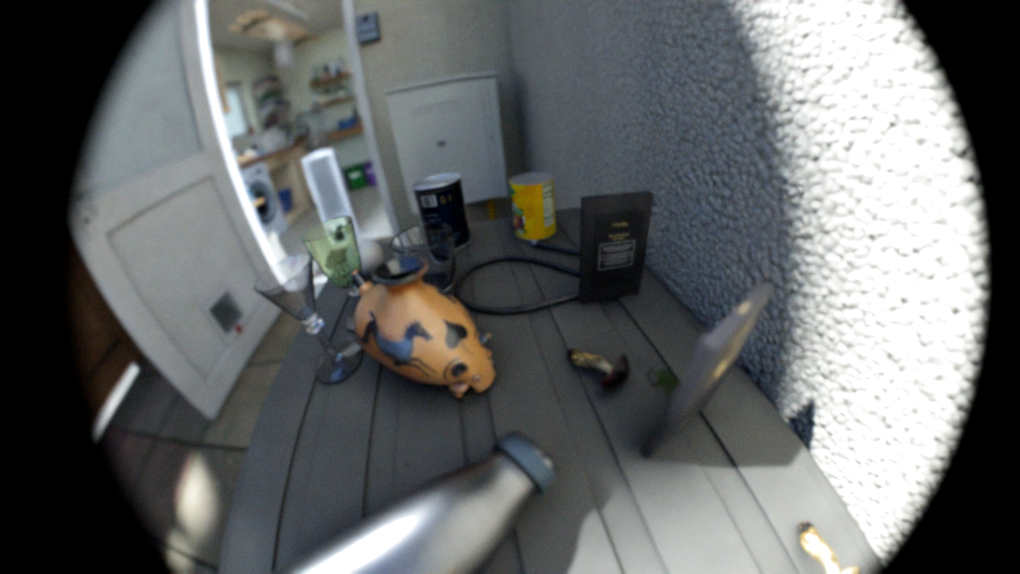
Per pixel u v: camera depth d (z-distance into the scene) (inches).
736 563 3.76
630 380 9.53
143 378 28.90
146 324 17.18
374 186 141.42
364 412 8.95
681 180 12.69
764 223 8.42
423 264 8.81
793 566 3.00
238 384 33.14
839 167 4.92
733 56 7.21
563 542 5.34
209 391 26.48
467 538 4.13
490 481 5.33
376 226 86.82
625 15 12.04
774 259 8.23
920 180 2.51
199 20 18.13
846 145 4.47
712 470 6.30
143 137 15.23
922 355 2.73
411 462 7.43
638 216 11.15
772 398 8.60
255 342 40.21
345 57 112.52
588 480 6.85
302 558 3.10
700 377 4.53
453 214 17.75
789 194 7.03
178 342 22.78
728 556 4.01
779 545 3.70
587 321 12.35
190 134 24.73
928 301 2.65
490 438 8.28
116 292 12.62
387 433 8.39
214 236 32.63
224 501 16.66
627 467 6.91
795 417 7.31
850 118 4.04
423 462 7.45
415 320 8.41
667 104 11.92
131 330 14.50
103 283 10.57
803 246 6.88
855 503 3.71
